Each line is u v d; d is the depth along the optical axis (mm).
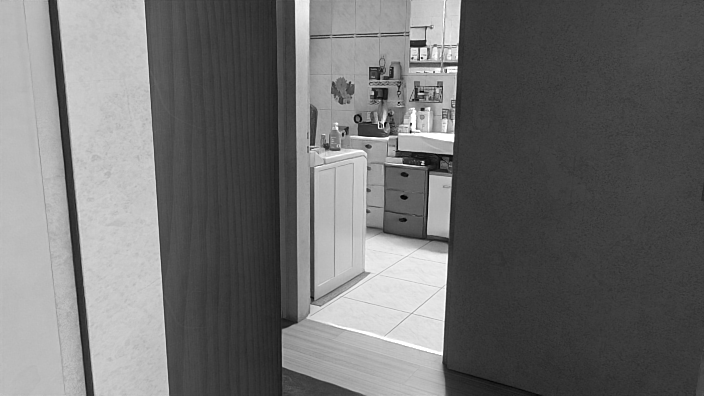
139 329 629
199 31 942
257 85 1085
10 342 468
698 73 1832
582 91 2021
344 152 3400
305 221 2927
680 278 1964
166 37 884
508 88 2154
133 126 590
